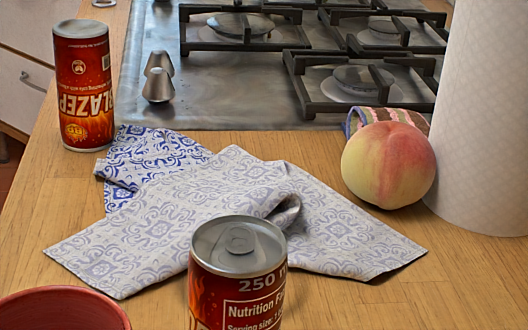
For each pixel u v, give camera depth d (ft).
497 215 1.914
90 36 2.030
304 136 2.409
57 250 1.748
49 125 2.352
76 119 2.145
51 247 1.756
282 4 3.532
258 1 3.752
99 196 1.988
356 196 2.083
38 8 6.221
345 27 3.458
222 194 1.866
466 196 1.925
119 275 1.647
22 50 6.627
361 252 1.814
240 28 3.120
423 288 1.722
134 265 1.675
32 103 6.862
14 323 1.228
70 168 2.113
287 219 1.814
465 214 1.949
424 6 3.869
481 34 1.740
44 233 1.815
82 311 1.254
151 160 2.090
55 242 1.784
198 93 2.630
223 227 1.238
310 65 2.669
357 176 1.953
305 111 2.454
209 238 1.206
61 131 2.206
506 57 1.713
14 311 1.220
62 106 2.146
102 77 2.116
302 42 3.073
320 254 1.748
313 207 1.997
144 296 1.626
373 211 2.017
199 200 1.860
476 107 1.812
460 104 1.851
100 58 2.083
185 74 2.785
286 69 2.907
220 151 2.179
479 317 1.641
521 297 1.717
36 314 1.247
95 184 2.043
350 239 1.871
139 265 1.669
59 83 2.113
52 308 1.252
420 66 2.736
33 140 2.252
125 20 3.373
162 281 1.678
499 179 1.861
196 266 1.147
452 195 1.956
